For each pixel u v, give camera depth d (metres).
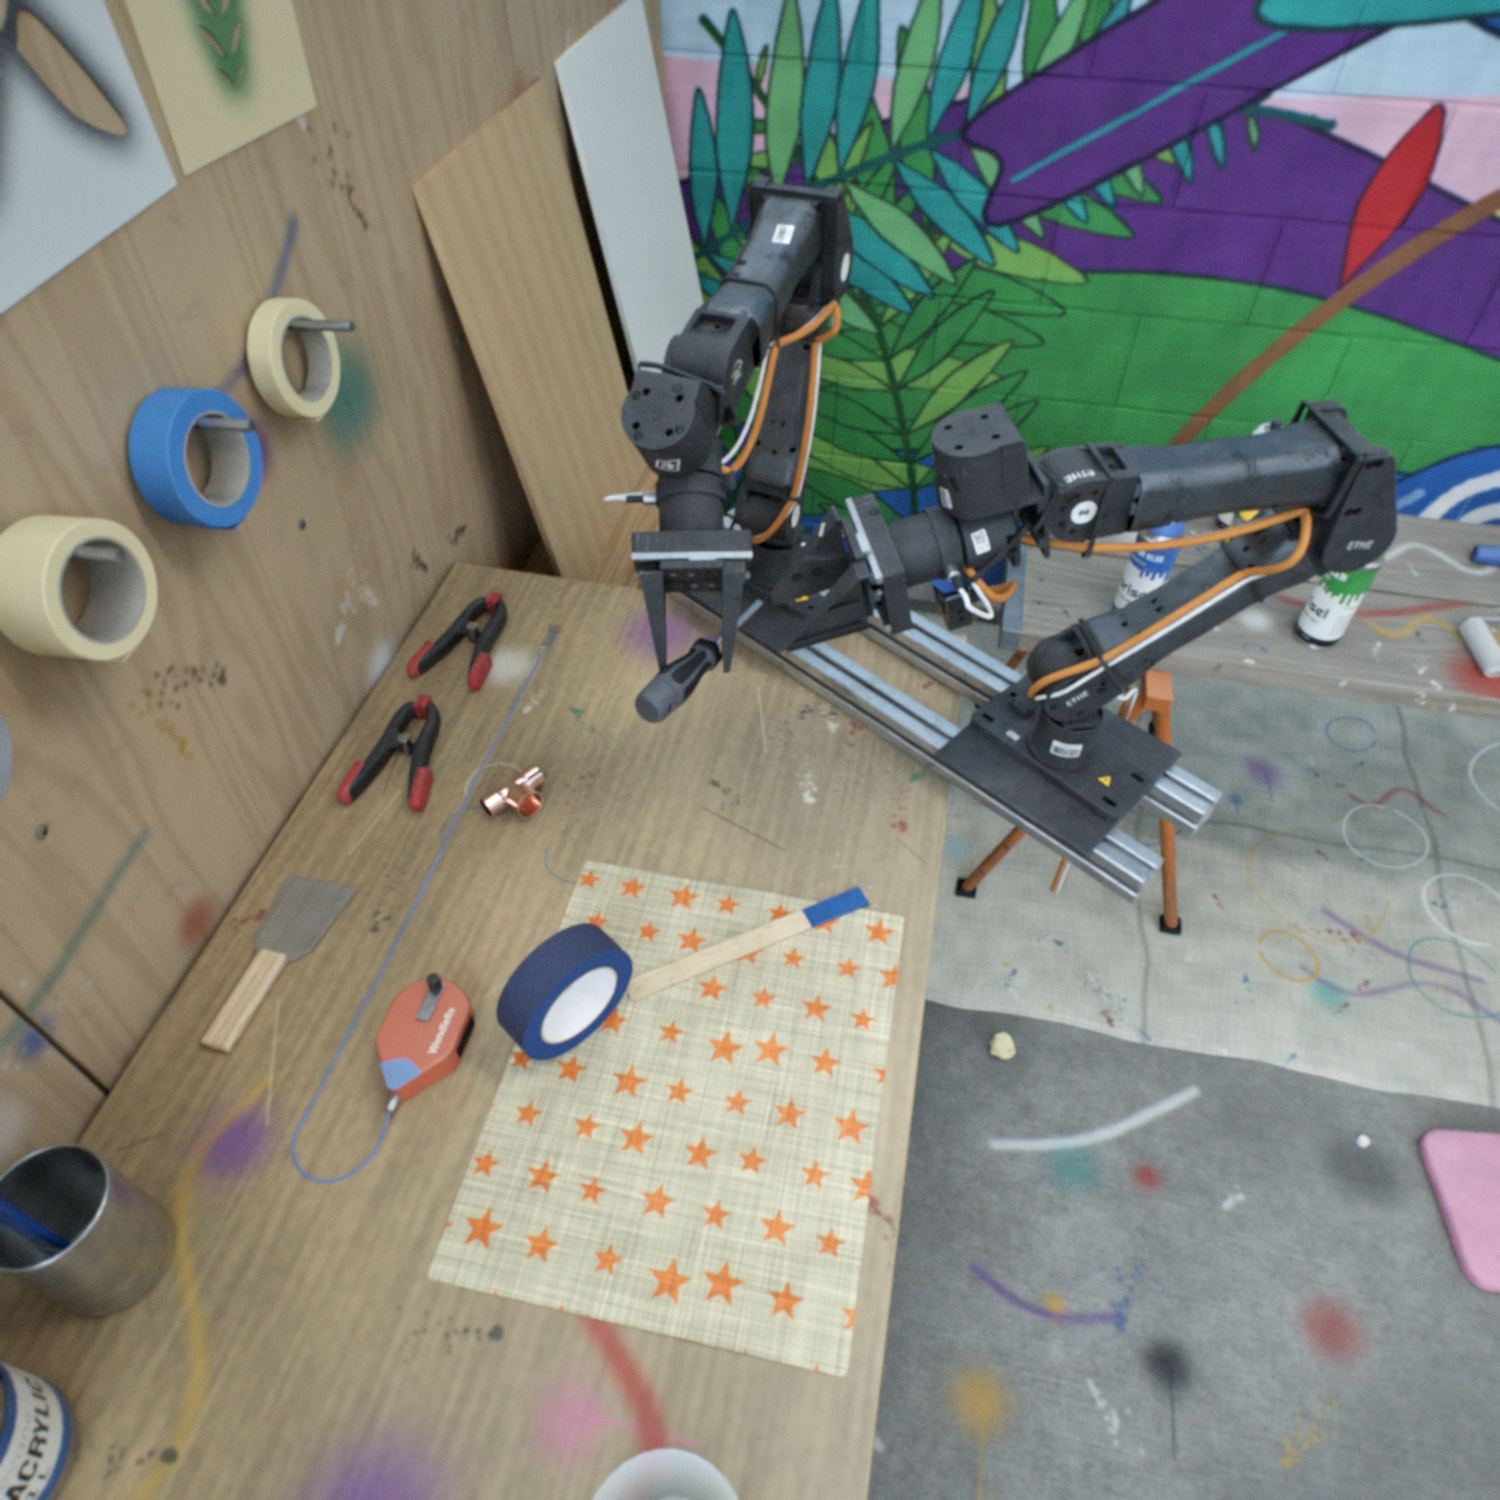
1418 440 2.142
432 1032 0.902
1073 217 1.973
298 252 0.979
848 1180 0.846
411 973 0.974
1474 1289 1.618
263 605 1.014
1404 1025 1.915
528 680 1.235
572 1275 0.798
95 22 0.721
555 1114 0.883
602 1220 0.825
